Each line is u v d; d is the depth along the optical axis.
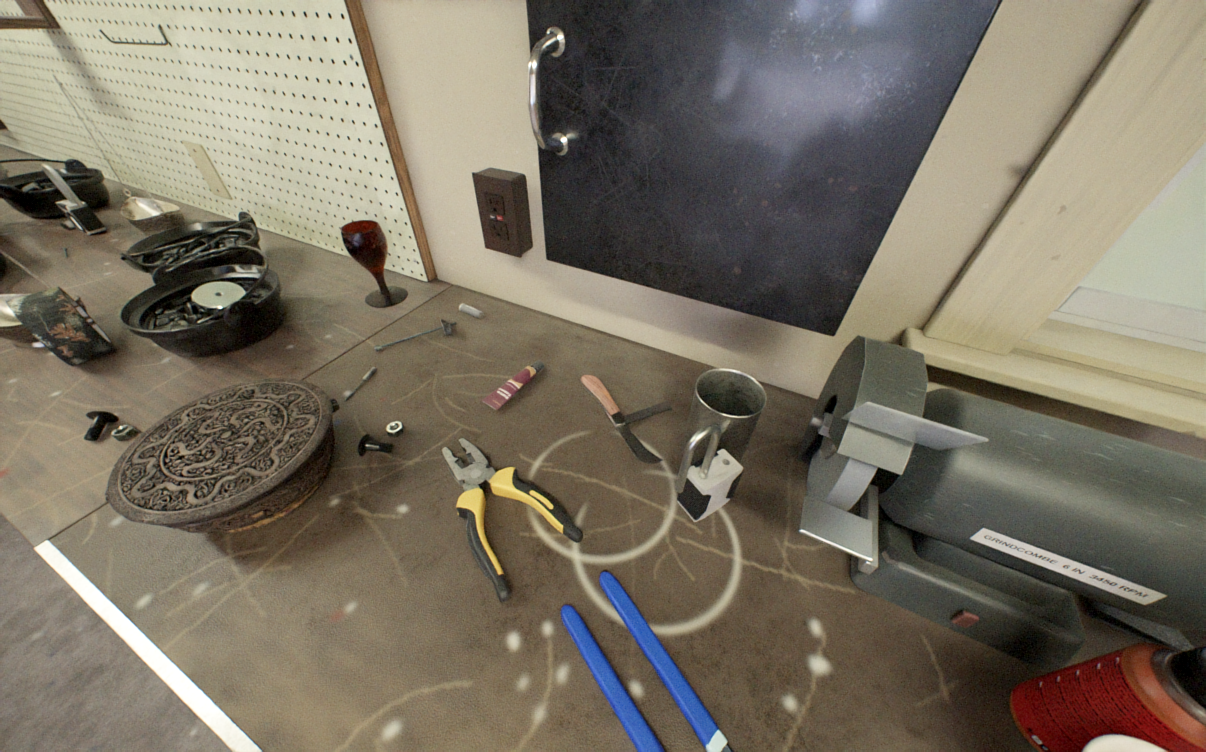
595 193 0.428
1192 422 0.378
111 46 0.818
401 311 0.737
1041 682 0.309
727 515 0.454
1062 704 0.288
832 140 0.313
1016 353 0.449
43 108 1.127
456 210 0.697
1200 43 0.277
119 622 0.362
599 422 0.551
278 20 0.597
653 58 0.334
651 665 0.349
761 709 0.329
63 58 0.926
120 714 1.011
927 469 0.307
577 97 0.379
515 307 0.755
